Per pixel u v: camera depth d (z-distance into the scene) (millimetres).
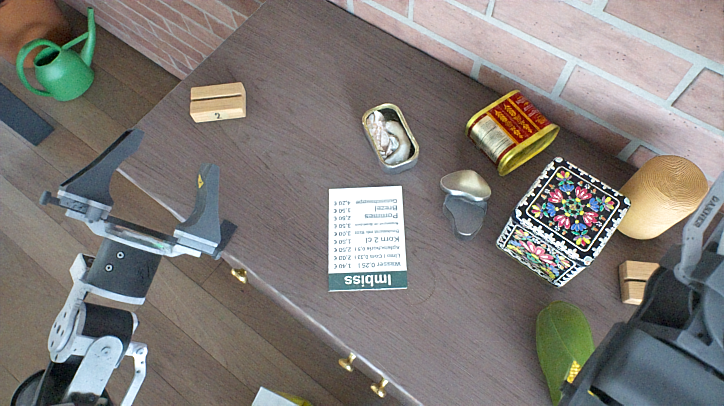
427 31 775
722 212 683
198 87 777
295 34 842
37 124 1752
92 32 1824
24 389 474
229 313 1516
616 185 699
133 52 1953
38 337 1519
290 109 781
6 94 1606
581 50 618
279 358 1455
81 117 1841
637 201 602
